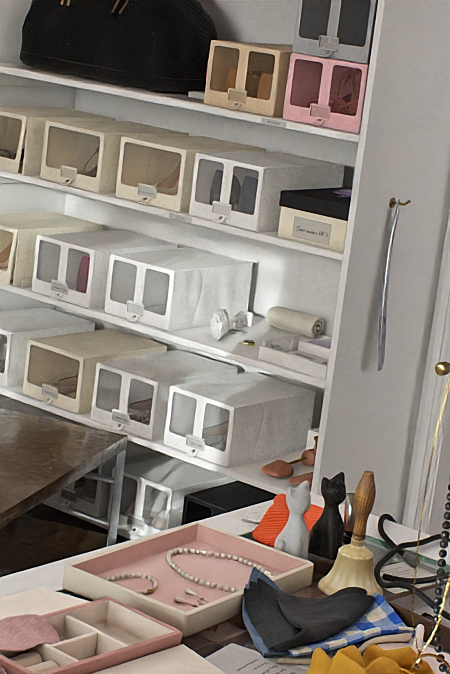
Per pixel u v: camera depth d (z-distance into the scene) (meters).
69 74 4.496
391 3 3.806
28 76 4.520
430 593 2.090
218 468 4.230
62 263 4.512
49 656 1.767
